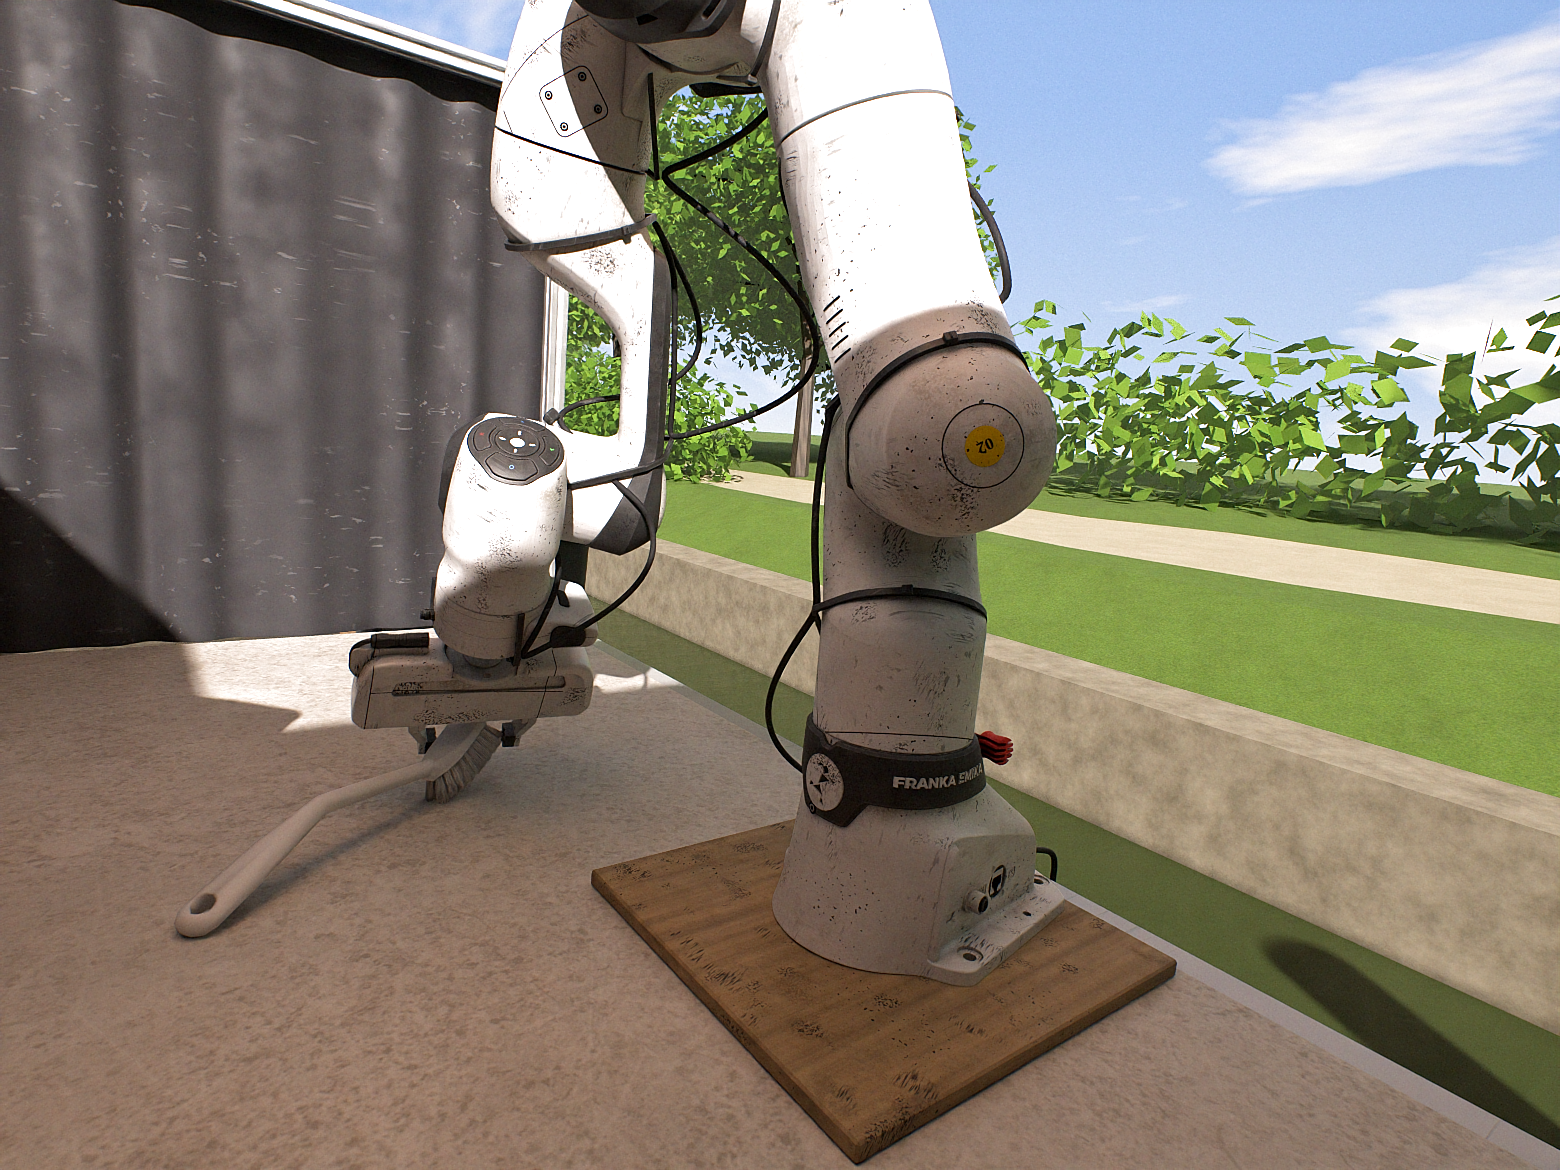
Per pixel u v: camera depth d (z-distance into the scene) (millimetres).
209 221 1120
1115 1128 449
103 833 659
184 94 1078
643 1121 428
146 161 1069
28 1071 427
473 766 772
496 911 599
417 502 1332
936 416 435
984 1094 465
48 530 1076
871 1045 478
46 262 1031
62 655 1077
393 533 1318
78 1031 456
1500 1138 468
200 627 1183
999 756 600
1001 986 541
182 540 1156
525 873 652
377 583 1324
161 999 485
